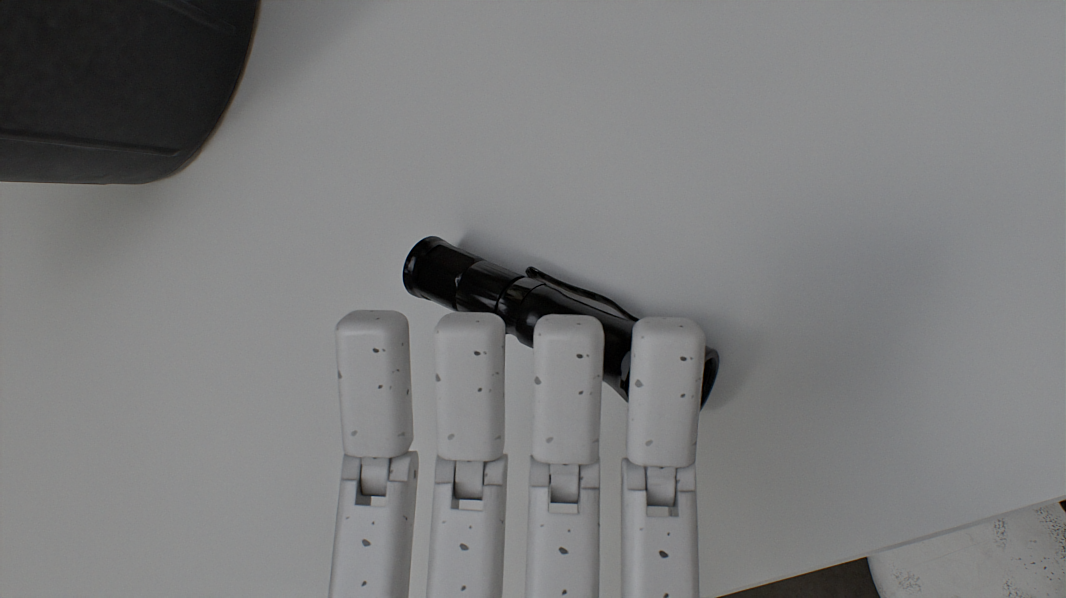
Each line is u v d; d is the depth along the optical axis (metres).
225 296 0.383
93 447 0.454
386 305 0.315
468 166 0.294
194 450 0.389
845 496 0.205
